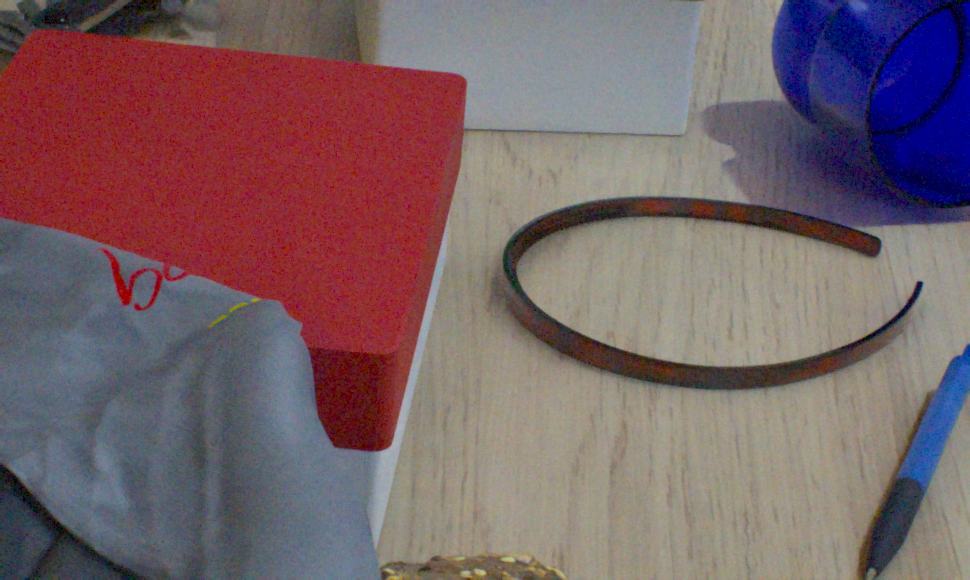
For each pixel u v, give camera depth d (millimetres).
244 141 792
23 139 781
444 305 854
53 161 768
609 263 892
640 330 849
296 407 620
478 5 962
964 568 733
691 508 751
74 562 615
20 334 660
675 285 881
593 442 781
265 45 1048
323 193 763
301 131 802
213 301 669
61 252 680
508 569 658
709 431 792
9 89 814
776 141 999
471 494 748
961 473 781
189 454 618
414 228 746
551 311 856
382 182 773
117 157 774
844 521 751
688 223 926
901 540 733
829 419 805
